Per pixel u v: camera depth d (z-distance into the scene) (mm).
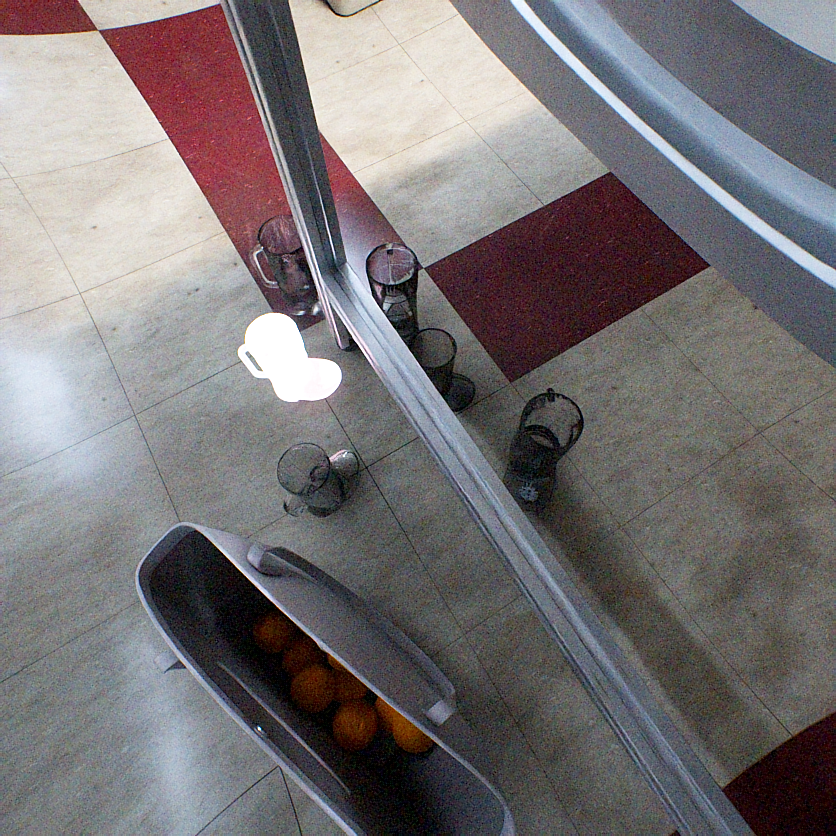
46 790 696
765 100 118
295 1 1320
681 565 779
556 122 1159
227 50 1258
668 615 752
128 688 728
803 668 729
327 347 940
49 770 702
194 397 904
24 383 919
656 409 881
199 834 668
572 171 1101
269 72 479
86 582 784
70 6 1270
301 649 694
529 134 1147
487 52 1252
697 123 142
